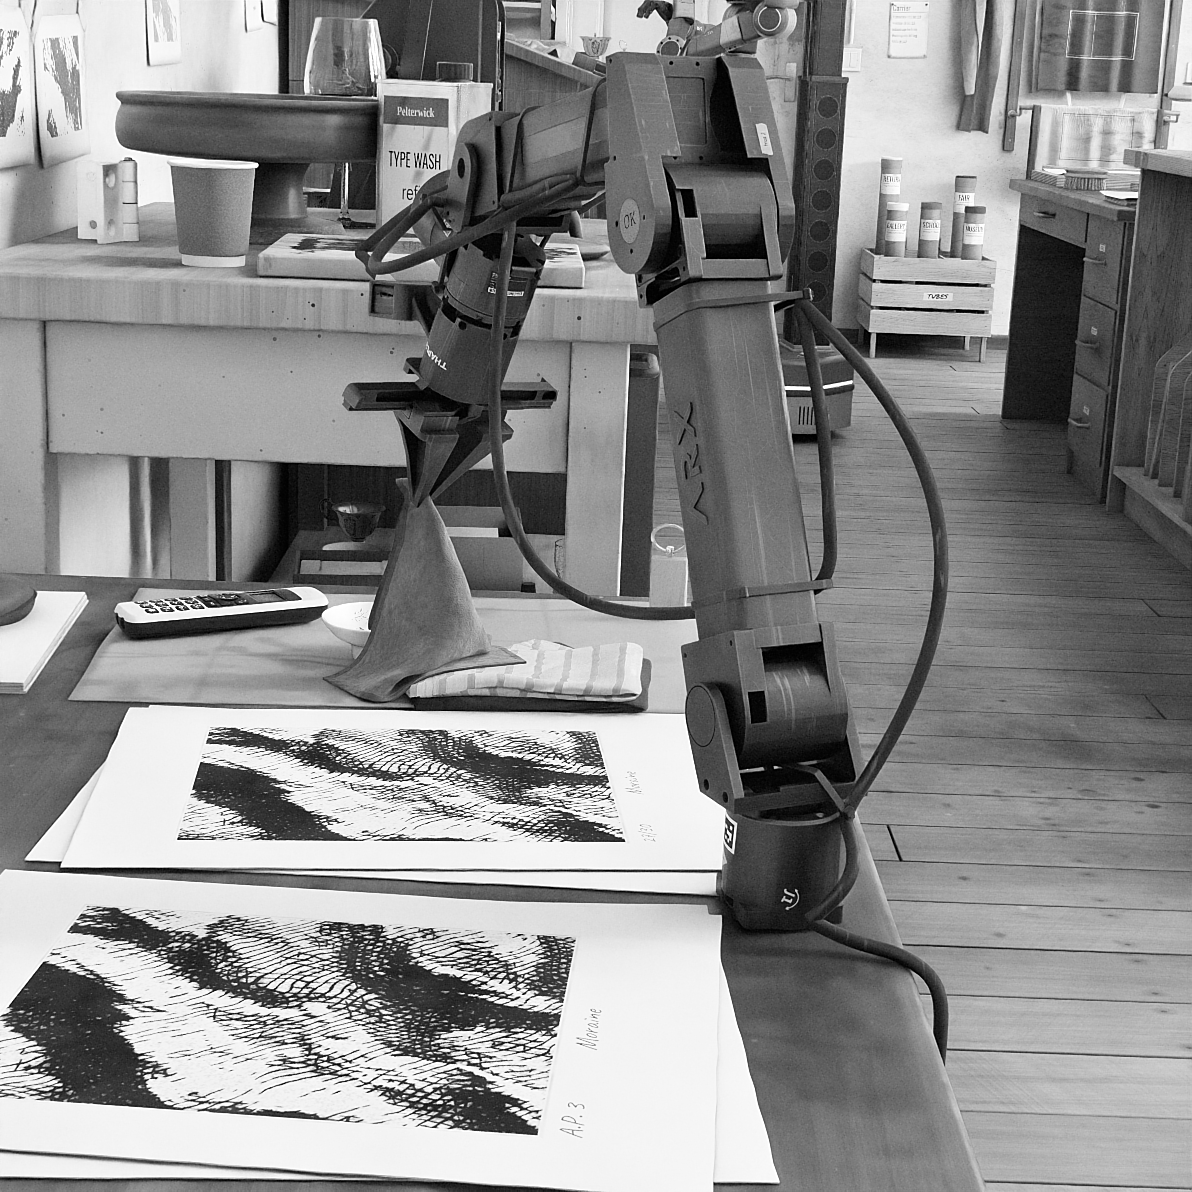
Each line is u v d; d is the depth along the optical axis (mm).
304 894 1080
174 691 1418
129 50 2512
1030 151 7933
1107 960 2563
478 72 2963
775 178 1104
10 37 1992
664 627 1625
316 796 1223
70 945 1007
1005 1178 2044
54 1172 809
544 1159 829
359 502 3641
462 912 1065
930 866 2844
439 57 2957
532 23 8003
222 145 1983
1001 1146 2105
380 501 3875
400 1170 816
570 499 1809
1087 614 4229
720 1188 820
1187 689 3732
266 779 1248
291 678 1457
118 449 1809
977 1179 835
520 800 1230
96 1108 854
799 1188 822
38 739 1313
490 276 1340
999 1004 2428
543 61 3663
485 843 1160
